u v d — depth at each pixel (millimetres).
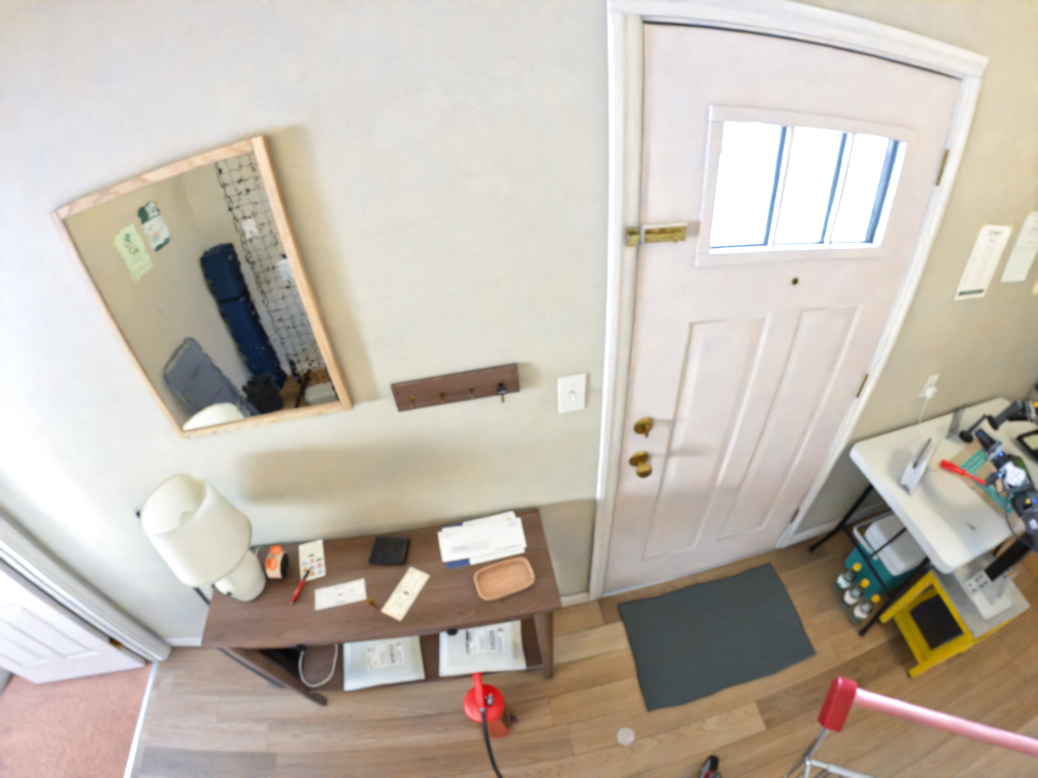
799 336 1157
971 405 1636
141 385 884
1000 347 1401
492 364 1040
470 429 1156
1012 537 1760
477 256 869
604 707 1551
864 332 1189
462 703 1600
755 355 1176
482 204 803
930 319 1205
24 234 600
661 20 622
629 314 1006
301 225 758
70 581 1255
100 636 1428
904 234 978
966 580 1244
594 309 992
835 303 1096
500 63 644
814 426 1436
